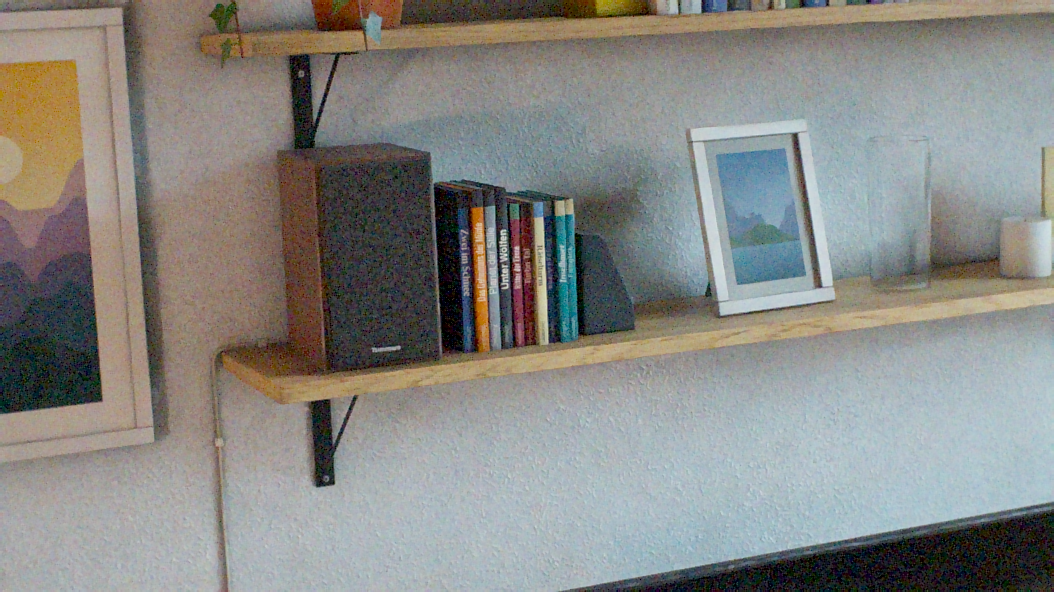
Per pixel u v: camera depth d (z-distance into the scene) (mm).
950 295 2503
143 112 2249
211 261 2306
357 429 2411
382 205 2152
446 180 2417
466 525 2491
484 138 2430
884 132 2676
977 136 2741
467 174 2427
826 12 2356
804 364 2672
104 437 2258
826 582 2385
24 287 2202
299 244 2225
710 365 2610
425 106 2392
